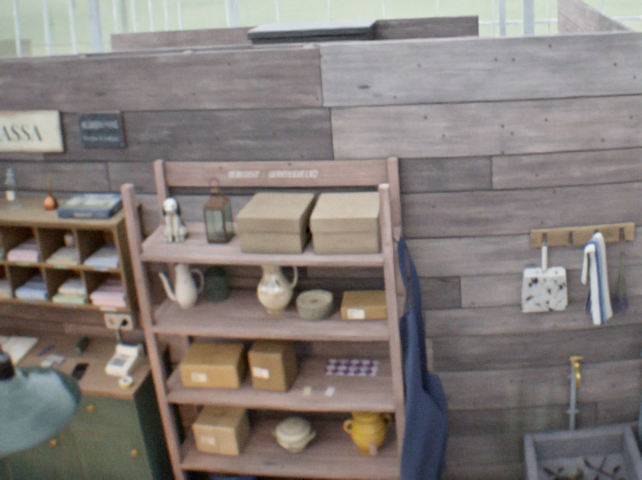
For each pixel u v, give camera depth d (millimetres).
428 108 3085
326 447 3111
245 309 3020
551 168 3122
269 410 3318
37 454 2913
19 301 2959
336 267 3195
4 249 2929
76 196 3074
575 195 3143
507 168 3123
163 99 3088
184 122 3101
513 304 3221
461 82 3071
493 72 3064
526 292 3145
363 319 2935
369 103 3085
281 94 3082
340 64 3062
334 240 2810
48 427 1285
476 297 3216
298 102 3086
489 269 3193
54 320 3262
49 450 2910
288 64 3062
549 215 3156
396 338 2816
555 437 3249
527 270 3162
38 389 1348
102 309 2954
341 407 2864
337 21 6398
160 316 2922
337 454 3062
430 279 3202
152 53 3134
